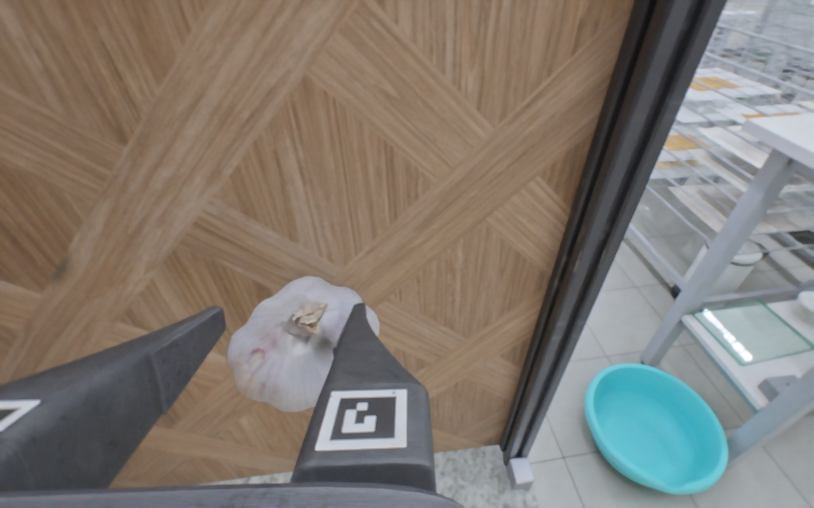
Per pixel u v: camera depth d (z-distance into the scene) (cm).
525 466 33.7
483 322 24.1
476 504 33.1
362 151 15.7
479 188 17.6
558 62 14.4
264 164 15.6
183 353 12.4
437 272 20.8
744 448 98.9
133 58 12.6
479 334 24.9
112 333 20.7
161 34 12.3
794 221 142.7
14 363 21.3
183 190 15.9
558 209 19.0
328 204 17.1
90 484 8.9
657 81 13.3
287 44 12.9
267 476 34.8
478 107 15.1
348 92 14.1
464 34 13.4
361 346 10.8
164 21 12.1
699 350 140.7
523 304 23.4
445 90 14.5
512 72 14.4
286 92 13.9
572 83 15.0
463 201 17.9
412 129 15.4
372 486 5.8
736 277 141.5
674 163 176.2
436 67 14.0
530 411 28.6
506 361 27.4
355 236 18.5
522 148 16.5
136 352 10.7
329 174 16.2
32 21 11.7
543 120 15.8
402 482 6.7
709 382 131.1
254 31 12.5
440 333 24.3
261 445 31.0
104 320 20.0
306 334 13.1
